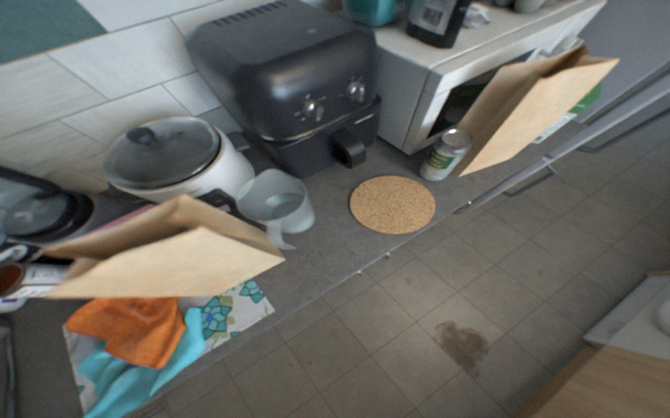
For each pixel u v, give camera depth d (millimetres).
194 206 264
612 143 636
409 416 978
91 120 445
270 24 342
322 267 452
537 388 999
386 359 1083
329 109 378
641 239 1290
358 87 348
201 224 271
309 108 337
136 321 408
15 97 365
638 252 1256
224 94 355
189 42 349
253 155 611
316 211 515
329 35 315
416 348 1097
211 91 520
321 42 308
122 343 380
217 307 425
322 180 557
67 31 337
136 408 359
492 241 1334
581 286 1189
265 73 291
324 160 508
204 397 1051
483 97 376
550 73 389
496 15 415
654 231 1308
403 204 500
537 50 441
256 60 294
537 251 1291
